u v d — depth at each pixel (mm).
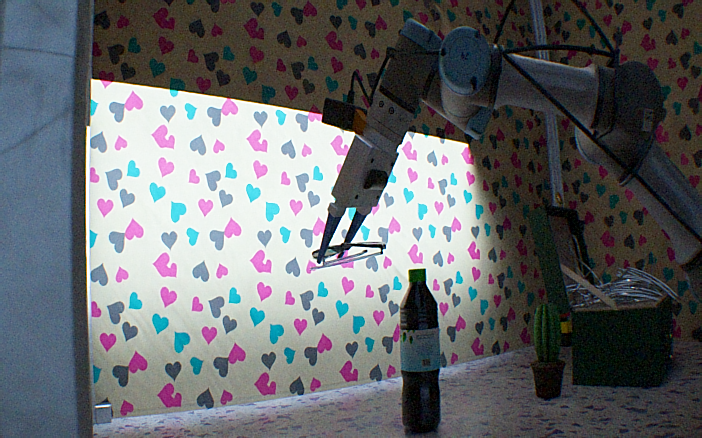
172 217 963
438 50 616
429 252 1193
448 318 1201
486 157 1298
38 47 51
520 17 1419
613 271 1214
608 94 483
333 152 1112
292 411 910
